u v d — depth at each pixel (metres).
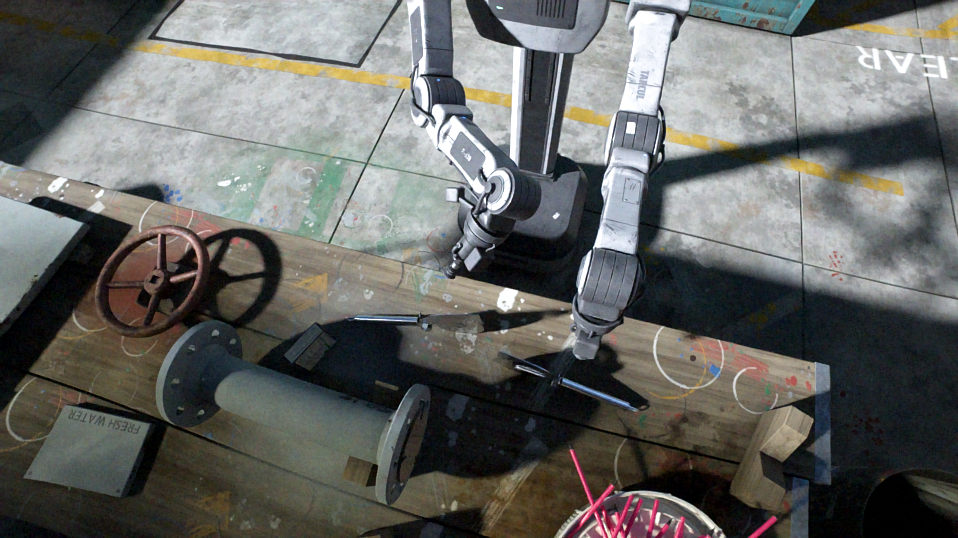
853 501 0.892
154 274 0.858
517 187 0.606
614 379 0.817
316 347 0.805
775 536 0.697
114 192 1.028
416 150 1.994
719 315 1.646
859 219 1.798
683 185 1.885
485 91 2.129
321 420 0.654
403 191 1.907
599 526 0.660
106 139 2.108
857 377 1.530
